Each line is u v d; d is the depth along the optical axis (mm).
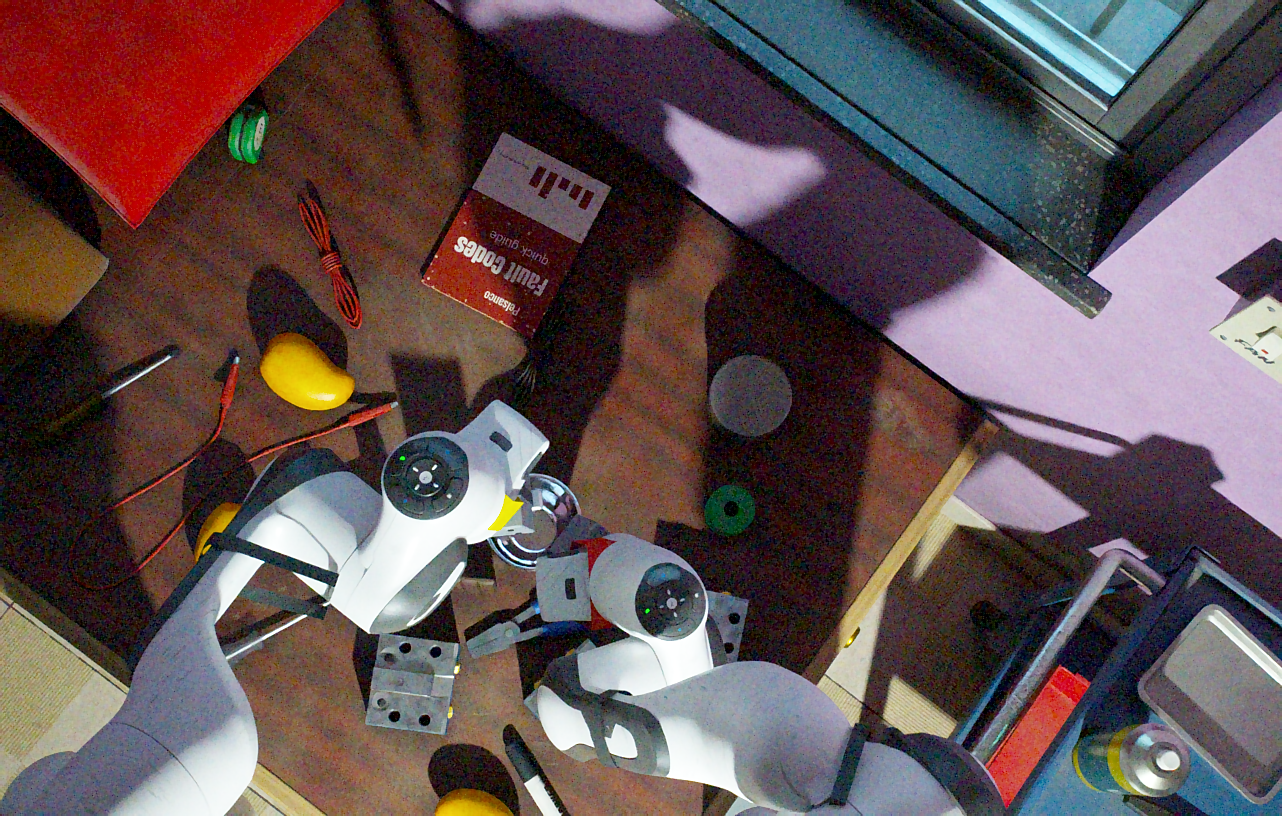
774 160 1898
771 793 1385
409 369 2094
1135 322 1658
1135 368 1748
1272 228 1362
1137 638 1812
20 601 2016
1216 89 1447
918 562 2617
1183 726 1810
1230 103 1451
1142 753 1637
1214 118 1484
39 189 2105
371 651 2031
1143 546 2192
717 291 2136
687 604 1649
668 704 1515
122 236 2101
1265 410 1641
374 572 1459
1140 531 2151
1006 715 1797
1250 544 1953
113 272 2092
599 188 2141
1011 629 2488
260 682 2017
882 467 2109
